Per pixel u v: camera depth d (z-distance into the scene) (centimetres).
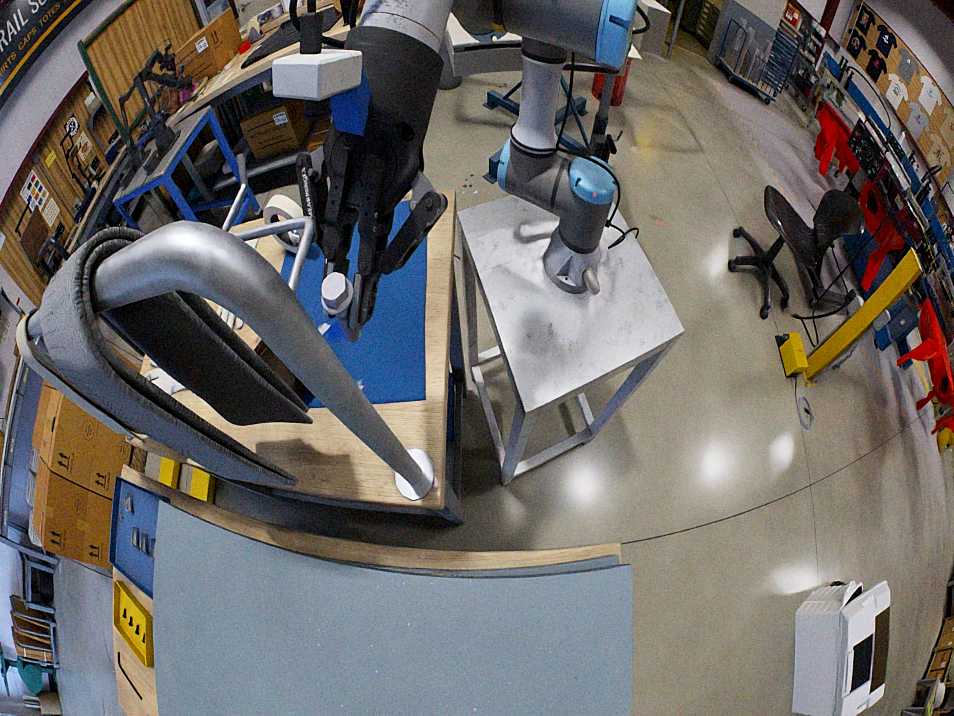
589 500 121.2
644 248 167.8
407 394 47.5
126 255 8.3
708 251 168.4
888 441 104.4
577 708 30.6
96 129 140.2
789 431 123.1
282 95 11.5
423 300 53.4
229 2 251.7
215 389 27.2
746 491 115.3
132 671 27.8
